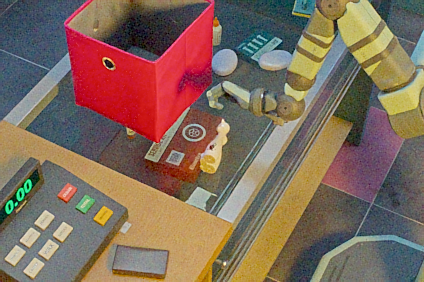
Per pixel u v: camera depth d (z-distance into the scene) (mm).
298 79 1745
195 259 1814
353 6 1582
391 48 1611
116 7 2117
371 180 3205
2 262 1708
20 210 1790
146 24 2179
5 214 1732
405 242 2709
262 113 1823
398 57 1620
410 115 1634
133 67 1884
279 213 2939
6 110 3423
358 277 2612
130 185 1953
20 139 2046
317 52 1682
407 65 1629
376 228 3046
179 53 1934
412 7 3910
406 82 1623
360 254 2673
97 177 1968
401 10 3936
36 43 3716
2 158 2002
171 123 2071
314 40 1667
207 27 2019
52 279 1714
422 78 1643
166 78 1927
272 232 2882
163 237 1853
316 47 1676
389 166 3256
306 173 3069
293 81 1751
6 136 2052
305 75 1731
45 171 1867
